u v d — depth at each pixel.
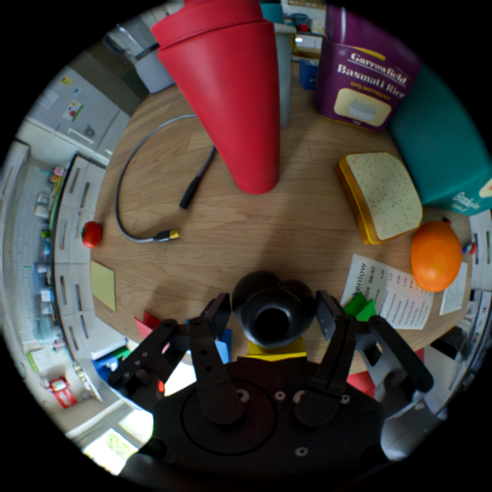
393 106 0.066
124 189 0.208
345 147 0.146
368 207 0.114
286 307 0.090
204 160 0.178
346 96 0.093
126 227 0.198
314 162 0.153
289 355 0.124
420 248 0.102
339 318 0.069
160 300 0.178
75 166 0.508
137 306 0.186
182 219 0.177
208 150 0.178
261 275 0.123
